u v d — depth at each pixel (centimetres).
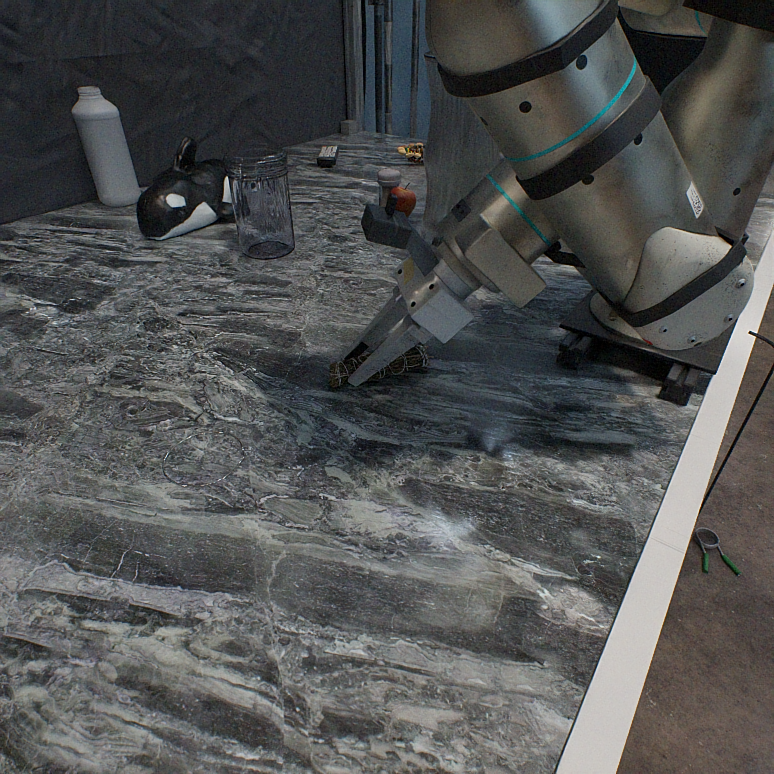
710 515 161.1
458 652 38.6
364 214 53.8
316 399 62.3
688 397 60.6
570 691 36.5
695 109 52.9
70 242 100.9
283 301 82.0
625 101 35.5
